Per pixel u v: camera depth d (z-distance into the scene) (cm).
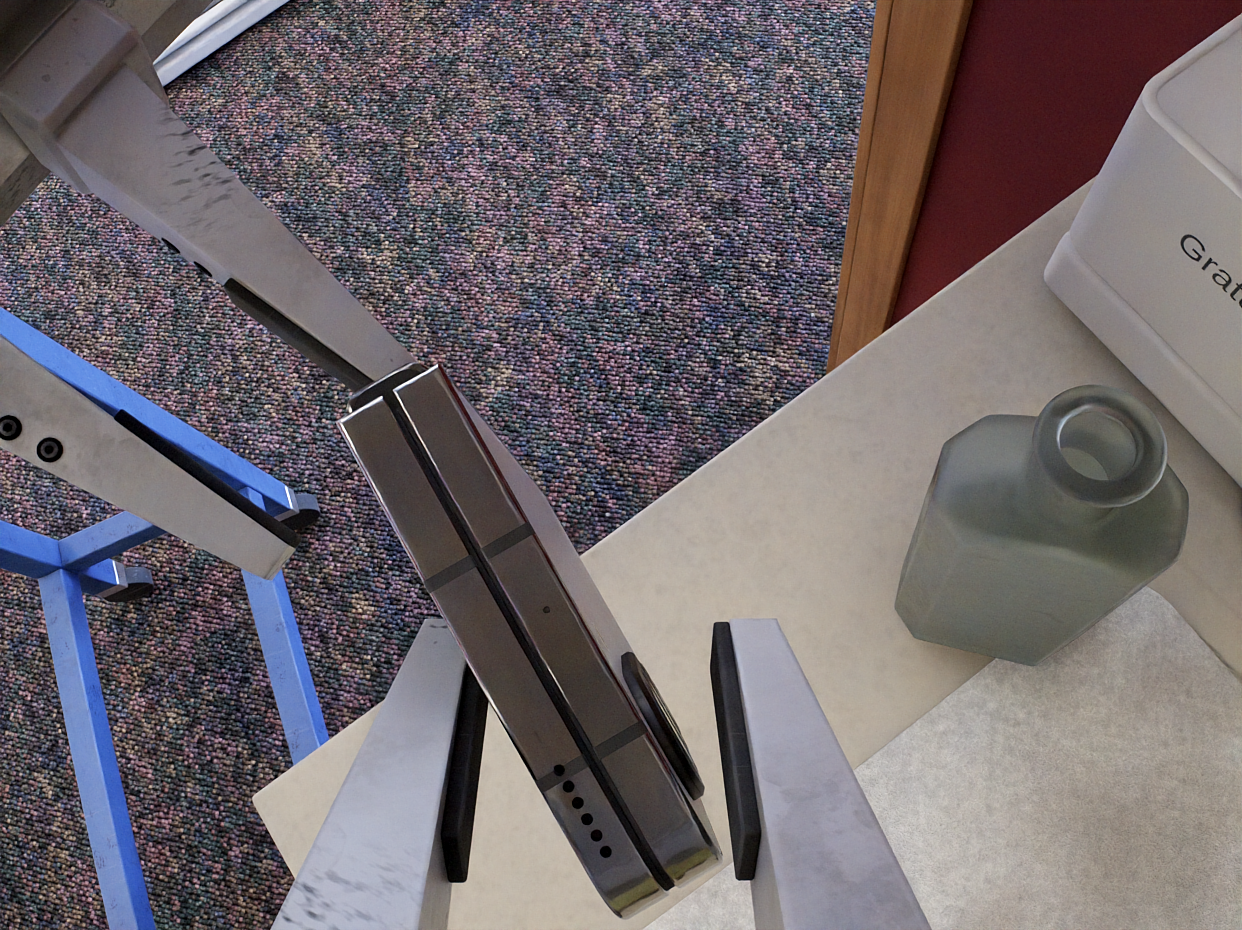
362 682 130.8
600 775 10.5
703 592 41.8
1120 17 51.1
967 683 38.9
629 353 139.6
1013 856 36.8
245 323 149.7
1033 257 44.2
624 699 10.6
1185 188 30.9
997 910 36.3
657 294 141.8
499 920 38.9
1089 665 38.5
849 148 144.8
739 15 154.6
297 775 41.7
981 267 44.4
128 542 120.1
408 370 11.0
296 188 156.0
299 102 161.3
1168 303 35.5
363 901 8.7
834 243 140.5
